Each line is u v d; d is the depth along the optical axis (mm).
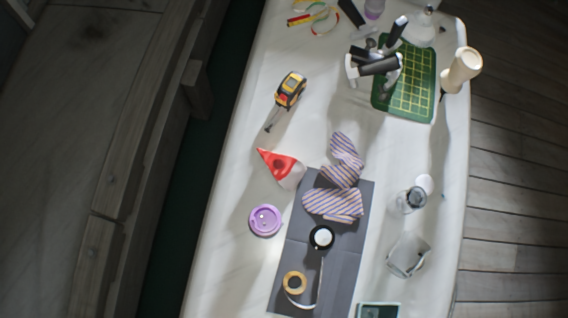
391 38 806
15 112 1522
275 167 705
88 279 1116
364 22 898
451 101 835
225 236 736
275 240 730
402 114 822
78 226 1330
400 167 778
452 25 923
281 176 717
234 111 864
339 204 747
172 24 1497
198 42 1699
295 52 890
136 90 1384
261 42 909
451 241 711
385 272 696
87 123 1496
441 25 922
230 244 730
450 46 896
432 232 721
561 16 1777
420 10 870
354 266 704
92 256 1146
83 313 1066
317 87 854
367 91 848
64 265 1266
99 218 1202
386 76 848
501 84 1561
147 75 1407
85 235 1176
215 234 739
